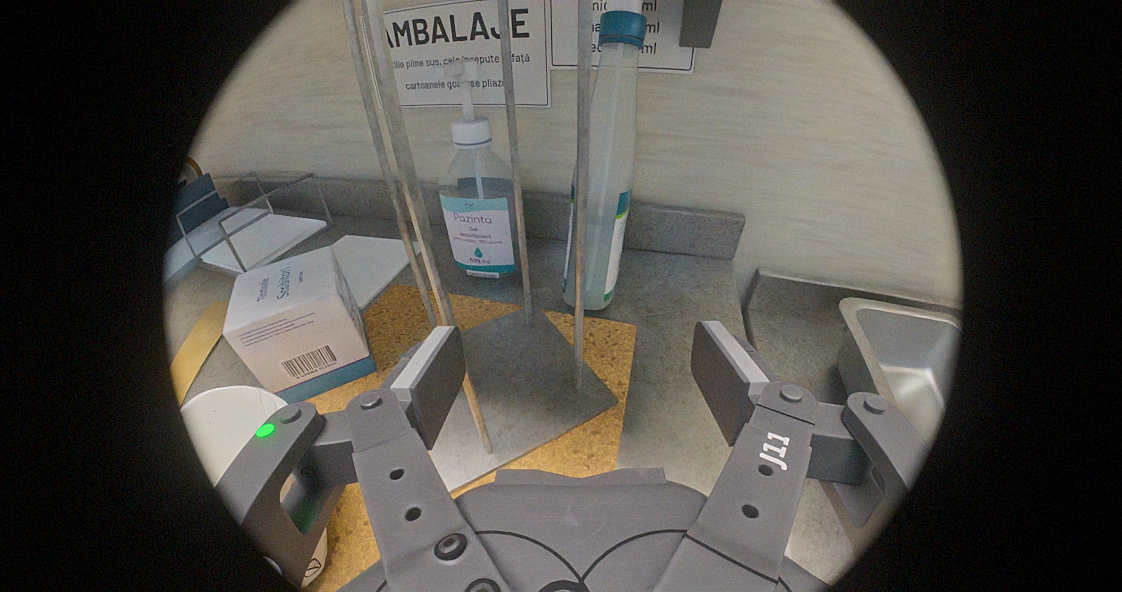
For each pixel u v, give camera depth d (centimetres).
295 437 6.7
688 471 19.2
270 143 45.2
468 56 32.2
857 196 30.4
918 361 30.6
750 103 28.7
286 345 19.8
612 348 26.4
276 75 38.1
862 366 26.8
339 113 39.6
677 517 5.2
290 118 41.7
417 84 35.1
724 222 34.3
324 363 21.9
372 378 24.2
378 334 27.8
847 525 6.4
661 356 26.2
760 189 32.9
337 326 21.2
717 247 36.1
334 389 23.3
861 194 30.2
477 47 31.5
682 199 35.7
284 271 22.0
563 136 35.0
